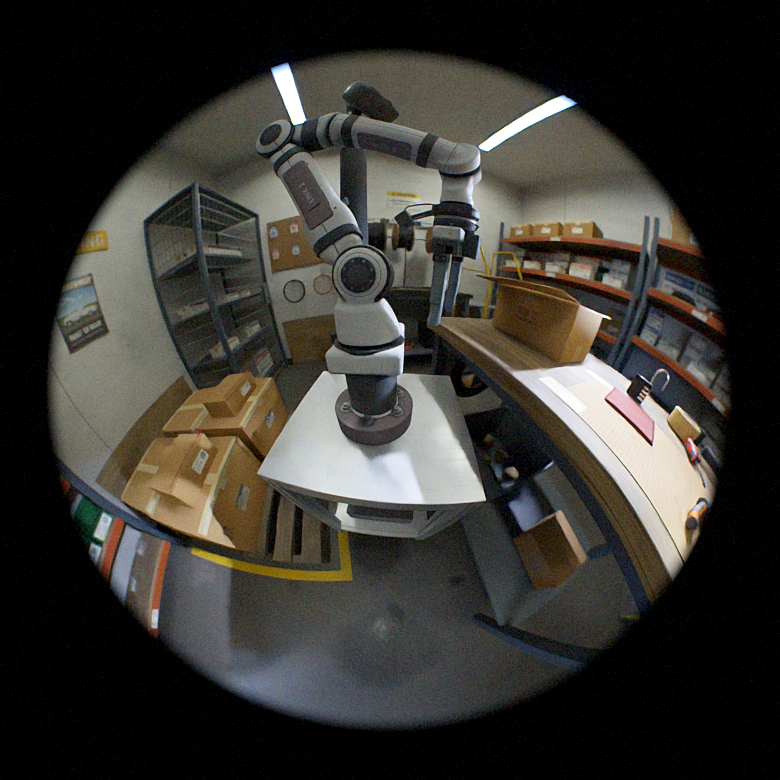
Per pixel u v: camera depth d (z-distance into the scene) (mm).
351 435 321
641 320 443
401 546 627
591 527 425
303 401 432
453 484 252
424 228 1443
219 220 682
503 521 514
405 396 376
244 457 604
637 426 112
